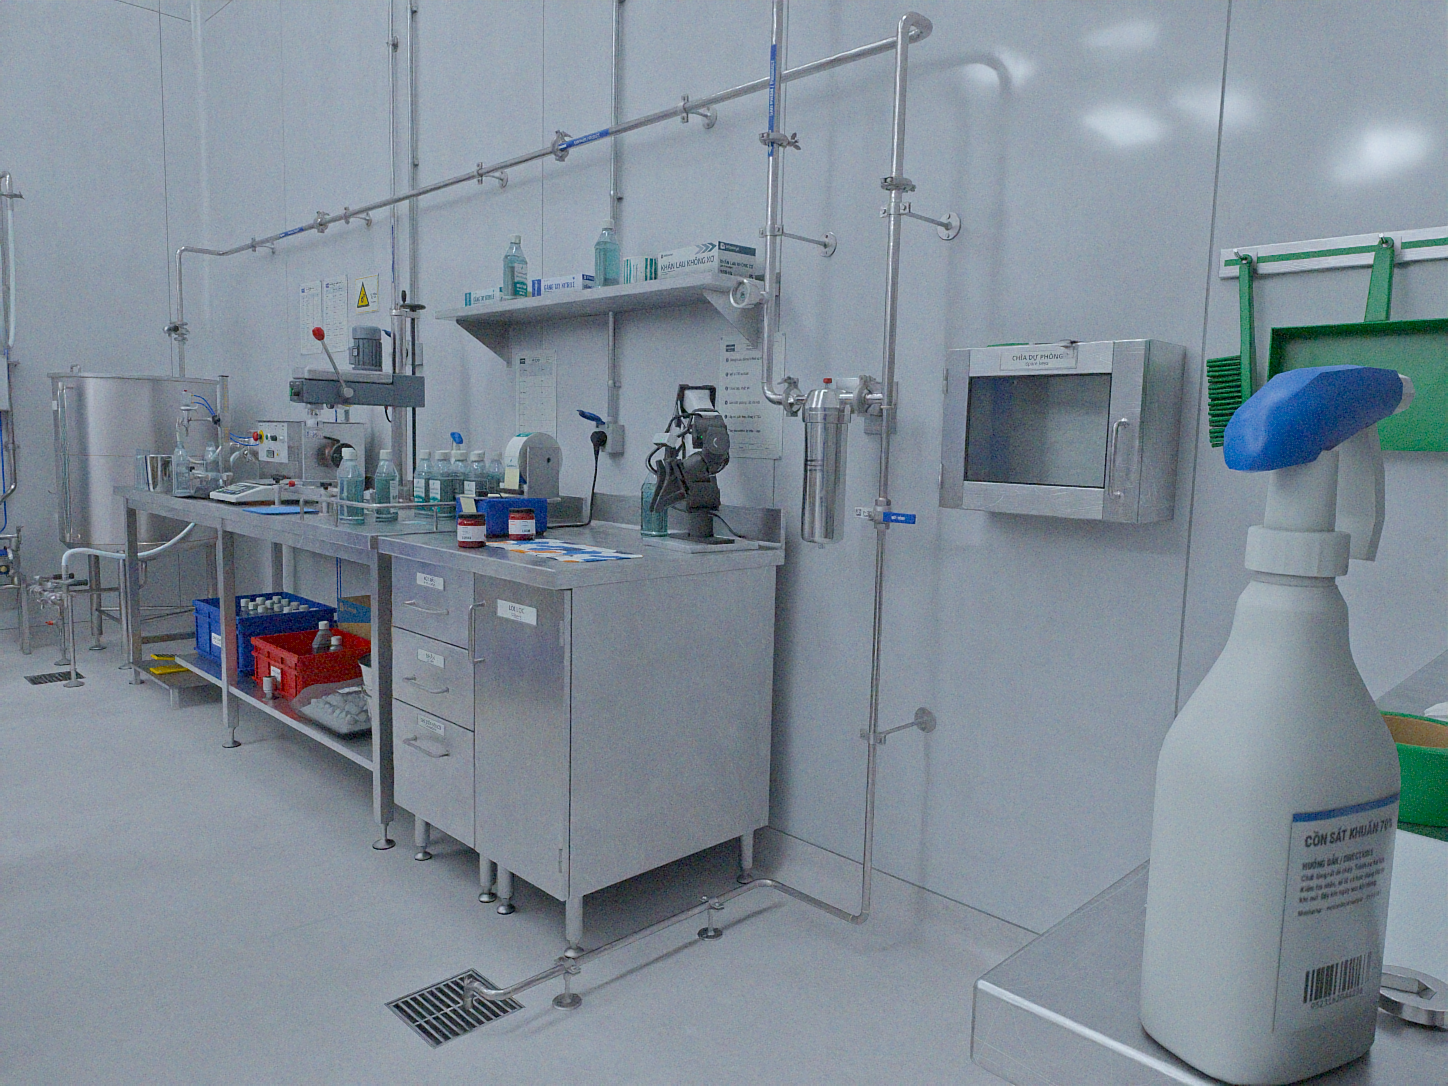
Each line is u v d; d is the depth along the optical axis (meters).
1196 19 1.772
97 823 2.804
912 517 1.965
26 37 4.715
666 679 2.230
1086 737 1.998
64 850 2.623
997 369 1.891
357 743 2.863
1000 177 2.058
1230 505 1.780
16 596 4.895
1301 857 0.352
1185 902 0.373
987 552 2.131
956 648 2.200
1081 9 1.917
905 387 2.254
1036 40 1.985
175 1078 1.722
